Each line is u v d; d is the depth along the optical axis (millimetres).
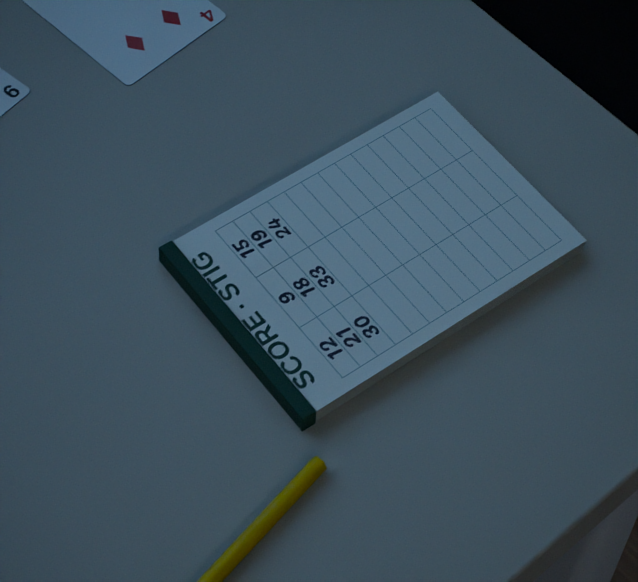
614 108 1213
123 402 693
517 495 677
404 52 805
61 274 726
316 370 696
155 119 776
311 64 798
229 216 737
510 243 736
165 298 722
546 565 681
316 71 796
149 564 654
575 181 767
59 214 743
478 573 658
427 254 730
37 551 654
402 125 770
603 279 738
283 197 744
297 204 742
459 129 770
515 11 1262
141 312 717
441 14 820
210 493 672
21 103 777
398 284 721
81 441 682
